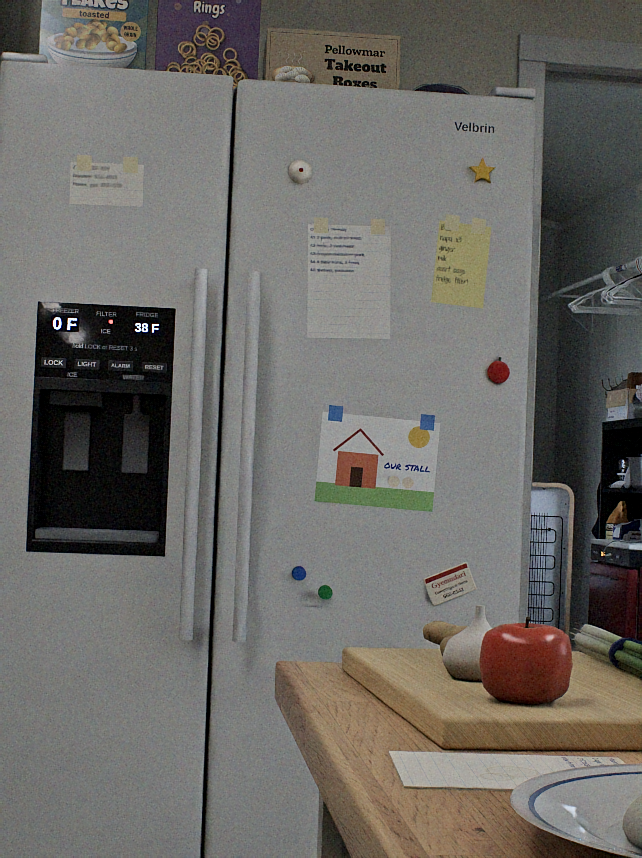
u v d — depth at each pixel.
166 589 2.361
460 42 3.250
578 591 8.880
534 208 3.241
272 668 2.376
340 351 2.405
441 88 2.740
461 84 3.247
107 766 2.342
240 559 2.316
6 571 2.333
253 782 2.367
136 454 2.455
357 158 2.418
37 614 2.337
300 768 2.377
